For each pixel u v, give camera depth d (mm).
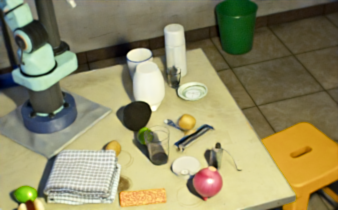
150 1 3402
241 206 1435
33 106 1721
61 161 1528
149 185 1522
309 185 1904
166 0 3426
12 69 3402
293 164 1971
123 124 1750
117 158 1538
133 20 3443
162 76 1769
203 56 2038
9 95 1931
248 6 3454
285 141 2073
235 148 1617
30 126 1724
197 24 3575
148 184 1526
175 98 1840
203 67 1978
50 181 1467
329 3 3736
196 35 3606
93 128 1745
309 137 2080
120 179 1549
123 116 1719
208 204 1449
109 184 1460
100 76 1984
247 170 1540
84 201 1464
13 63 3276
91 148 1668
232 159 1580
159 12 3458
